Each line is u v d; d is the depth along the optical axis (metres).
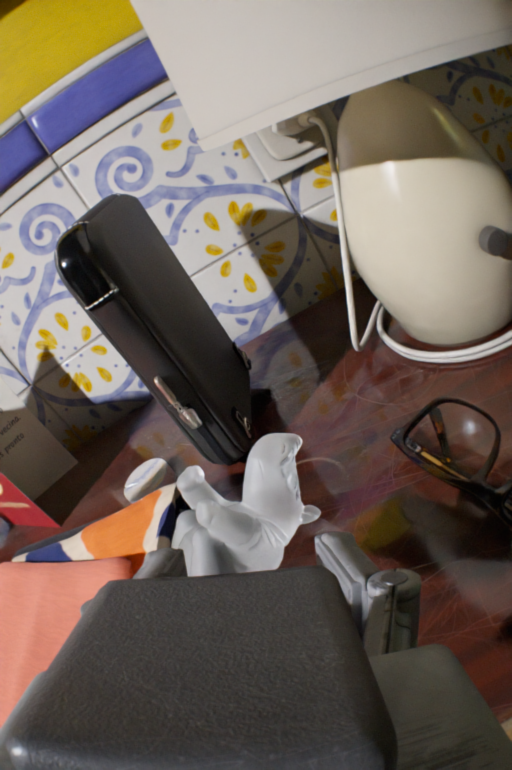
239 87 0.170
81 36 0.285
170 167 0.357
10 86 0.294
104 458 0.422
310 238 0.411
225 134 0.196
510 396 0.239
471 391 0.258
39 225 0.360
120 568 0.245
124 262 0.241
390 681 0.057
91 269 0.223
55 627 0.236
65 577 0.257
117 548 0.274
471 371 0.270
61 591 0.251
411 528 0.216
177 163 0.356
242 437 0.301
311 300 0.442
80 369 0.437
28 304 0.394
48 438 0.423
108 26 0.285
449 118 0.216
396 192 0.231
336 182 0.272
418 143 0.215
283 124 0.313
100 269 0.226
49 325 0.408
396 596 0.110
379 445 0.268
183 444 0.372
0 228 0.352
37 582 0.270
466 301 0.253
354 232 0.269
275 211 0.392
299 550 0.242
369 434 0.278
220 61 0.165
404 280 0.258
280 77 0.157
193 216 0.383
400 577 0.117
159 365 0.259
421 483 0.232
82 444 0.468
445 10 0.123
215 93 0.182
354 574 0.125
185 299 0.303
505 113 0.361
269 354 0.408
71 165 0.339
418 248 0.239
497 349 0.266
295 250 0.414
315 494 0.266
